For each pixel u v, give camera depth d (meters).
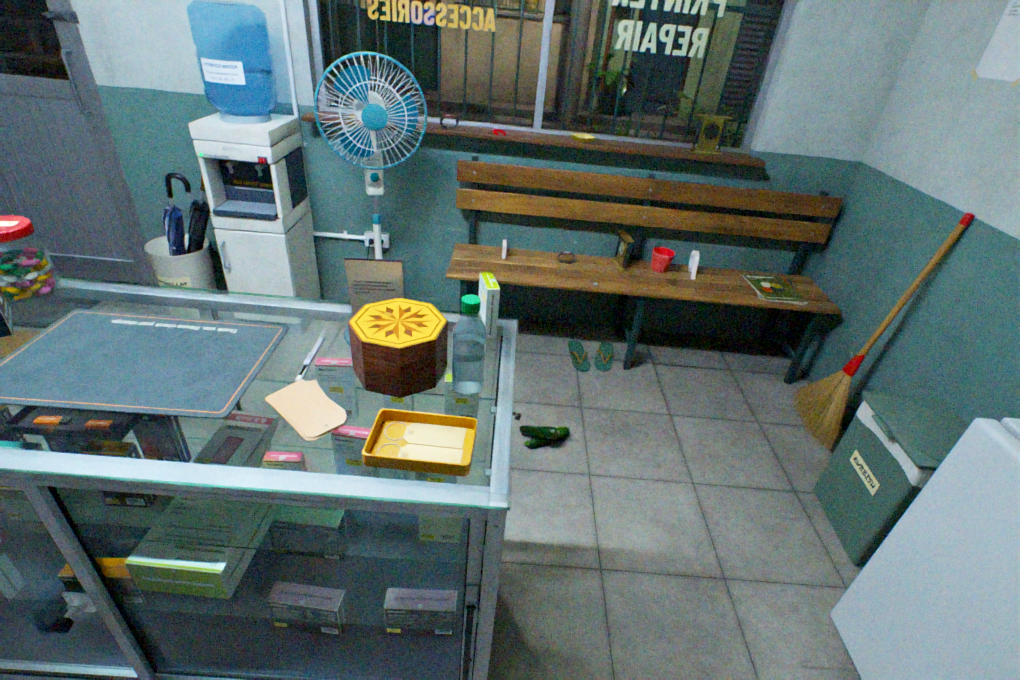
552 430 2.049
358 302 1.010
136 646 0.953
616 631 1.521
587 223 2.629
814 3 2.108
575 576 1.655
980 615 1.103
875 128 2.358
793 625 1.585
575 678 1.405
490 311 1.009
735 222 2.534
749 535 1.848
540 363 2.605
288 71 2.268
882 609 1.372
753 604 1.631
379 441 0.780
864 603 1.438
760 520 1.908
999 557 1.073
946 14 2.013
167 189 2.167
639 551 1.753
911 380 2.029
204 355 0.913
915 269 2.057
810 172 2.469
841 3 2.106
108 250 2.784
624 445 2.171
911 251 2.086
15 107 2.405
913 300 2.054
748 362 2.787
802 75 2.249
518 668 1.413
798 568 1.754
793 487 2.060
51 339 0.912
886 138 2.283
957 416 1.724
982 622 1.098
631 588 1.638
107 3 2.162
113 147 2.475
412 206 2.601
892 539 1.359
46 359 0.866
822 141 2.393
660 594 1.630
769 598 1.653
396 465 0.735
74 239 2.754
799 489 2.054
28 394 0.795
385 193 2.569
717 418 2.373
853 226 2.453
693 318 2.913
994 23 1.802
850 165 2.448
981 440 1.135
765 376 2.691
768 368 2.756
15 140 2.485
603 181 2.441
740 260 2.719
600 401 2.398
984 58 1.827
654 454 2.143
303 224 2.509
